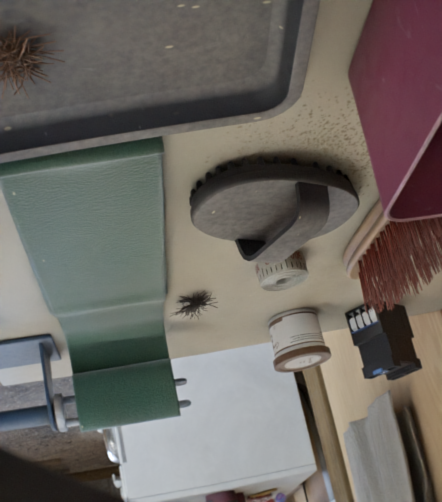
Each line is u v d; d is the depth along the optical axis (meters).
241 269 0.700
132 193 0.505
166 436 2.012
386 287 0.681
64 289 0.626
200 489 1.950
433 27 0.317
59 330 0.750
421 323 1.079
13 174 0.429
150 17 0.368
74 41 0.372
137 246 0.580
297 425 2.047
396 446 1.117
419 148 0.348
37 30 0.358
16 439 4.732
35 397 3.907
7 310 0.678
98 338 0.773
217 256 0.662
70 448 5.292
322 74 0.448
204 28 0.384
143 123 0.427
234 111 0.432
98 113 0.426
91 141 0.423
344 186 0.546
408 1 0.340
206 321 0.813
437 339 1.027
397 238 0.648
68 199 0.494
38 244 0.543
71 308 0.665
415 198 0.424
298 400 2.081
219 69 0.418
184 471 1.970
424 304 0.927
